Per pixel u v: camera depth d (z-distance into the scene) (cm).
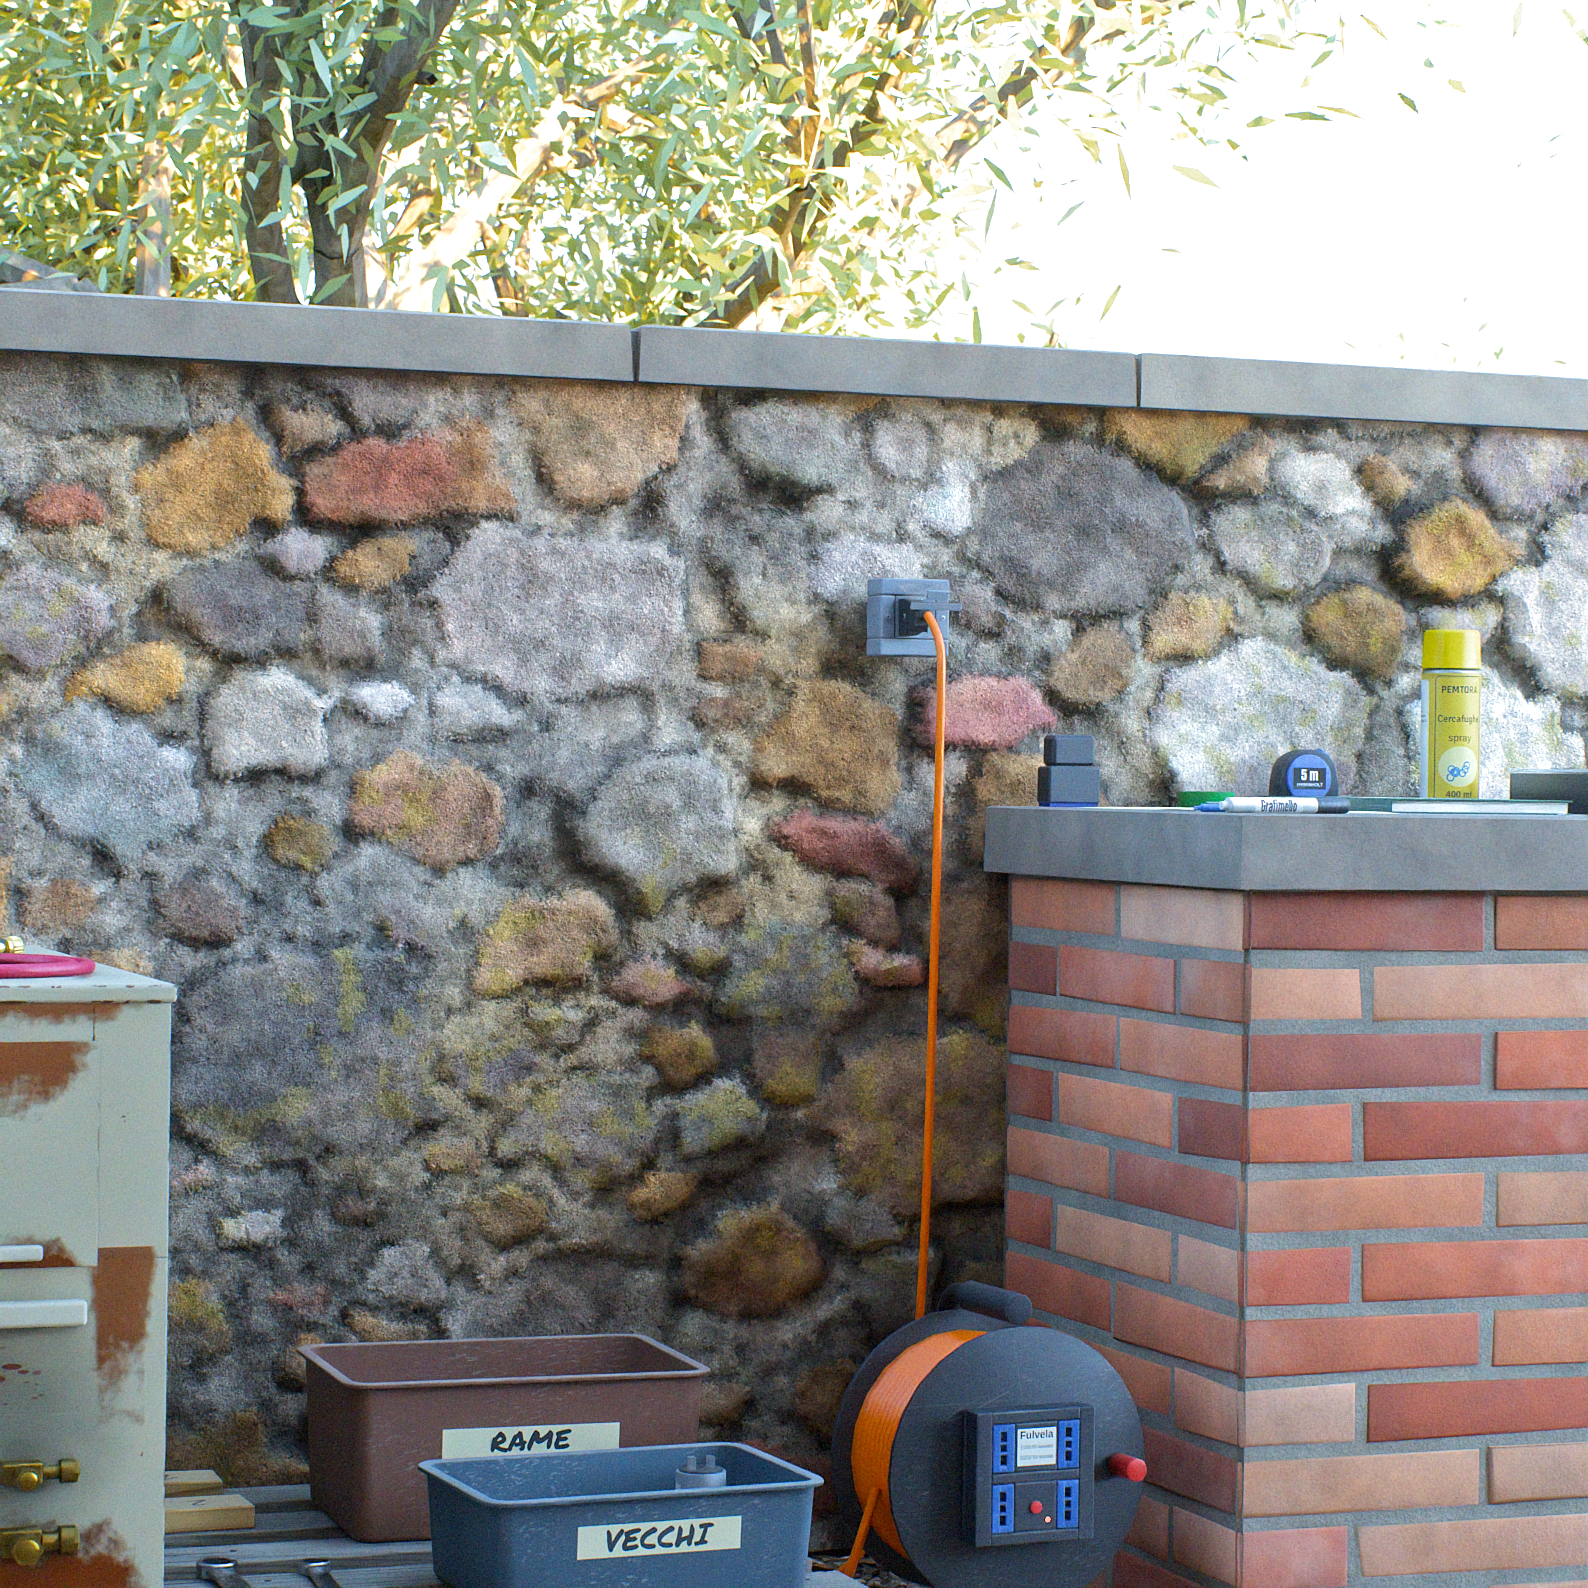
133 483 383.3
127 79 846.5
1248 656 426.8
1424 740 425.9
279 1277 389.2
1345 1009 364.3
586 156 1071.3
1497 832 367.5
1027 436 418.1
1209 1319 366.6
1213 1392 365.9
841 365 406.3
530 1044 397.5
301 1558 346.4
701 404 404.4
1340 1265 364.4
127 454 383.2
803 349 404.9
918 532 412.9
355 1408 352.4
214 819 386.4
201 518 385.4
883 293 812.7
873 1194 411.8
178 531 384.7
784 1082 407.3
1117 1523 361.7
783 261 823.5
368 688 391.1
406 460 392.3
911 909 414.5
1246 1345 360.8
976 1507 351.9
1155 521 421.3
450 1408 354.5
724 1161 406.0
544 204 1260.2
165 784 383.5
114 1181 305.9
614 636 400.8
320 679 391.4
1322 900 363.2
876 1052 412.6
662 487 402.8
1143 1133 381.0
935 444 413.6
